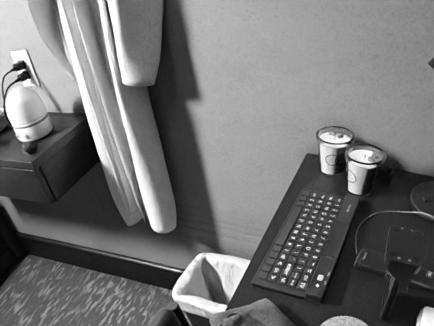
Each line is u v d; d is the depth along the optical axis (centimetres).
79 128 104.1
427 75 72.5
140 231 146.0
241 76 85.7
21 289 173.4
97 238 159.1
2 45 93.8
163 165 108.7
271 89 86.2
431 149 85.3
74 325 159.9
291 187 88.2
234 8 73.1
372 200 84.9
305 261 72.3
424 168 89.7
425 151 86.2
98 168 125.3
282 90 85.6
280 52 78.4
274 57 79.8
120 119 99.6
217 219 127.7
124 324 159.5
